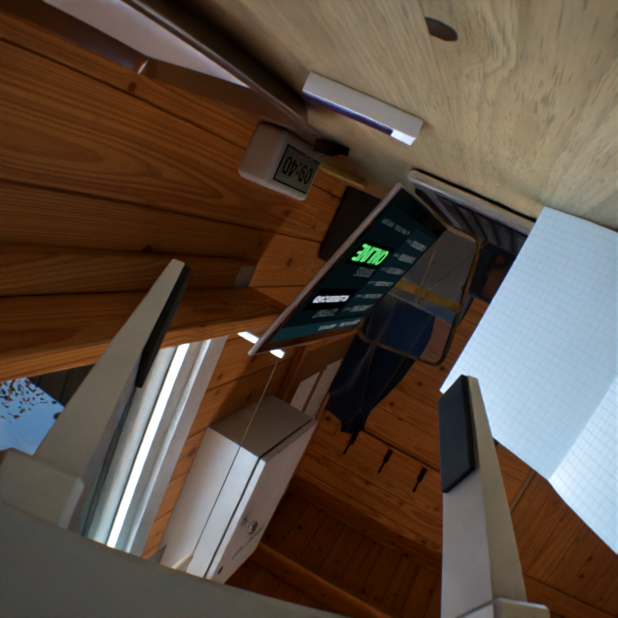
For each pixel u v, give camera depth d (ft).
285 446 4.020
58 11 1.083
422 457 7.653
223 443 3.756
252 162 2.004
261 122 1.993
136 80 1.659
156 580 0.206
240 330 2.508
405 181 1.993
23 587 0.181
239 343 3.620
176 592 0.205
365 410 7.563
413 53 0.586
